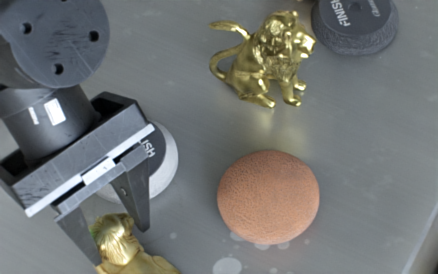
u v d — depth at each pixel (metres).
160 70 0.762
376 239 0.652
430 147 0.694
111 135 0.546
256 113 0.728
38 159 0.544
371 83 0.735
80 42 0.465
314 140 0.707
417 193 0.671
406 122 0.710
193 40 0.779
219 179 0.694
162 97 0.745
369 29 0.737
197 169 0.701
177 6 0.804
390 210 0.665
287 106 0.729
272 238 0.637
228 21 0.680
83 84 0.761
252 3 0.798
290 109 0.727
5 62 0.459
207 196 0.686
